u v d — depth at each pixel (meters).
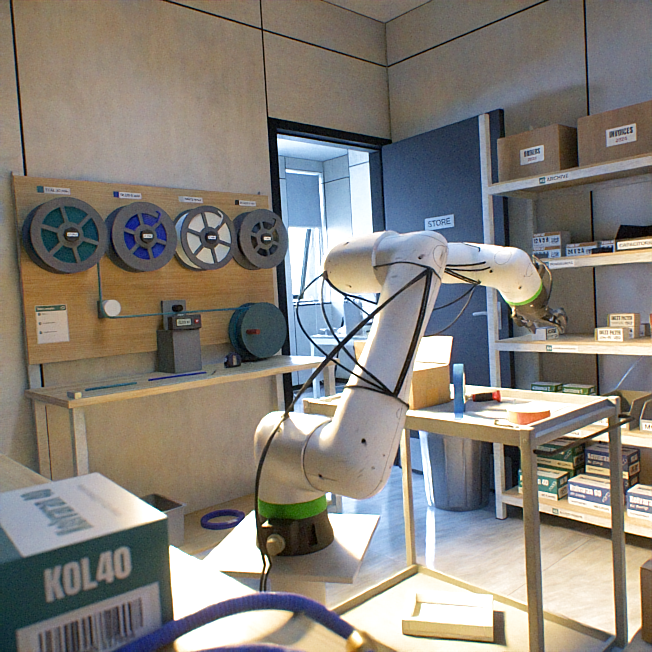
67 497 0.614
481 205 3.383
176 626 0.532
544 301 1.589
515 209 3.408
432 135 3.616
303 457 1.097
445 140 3.544
